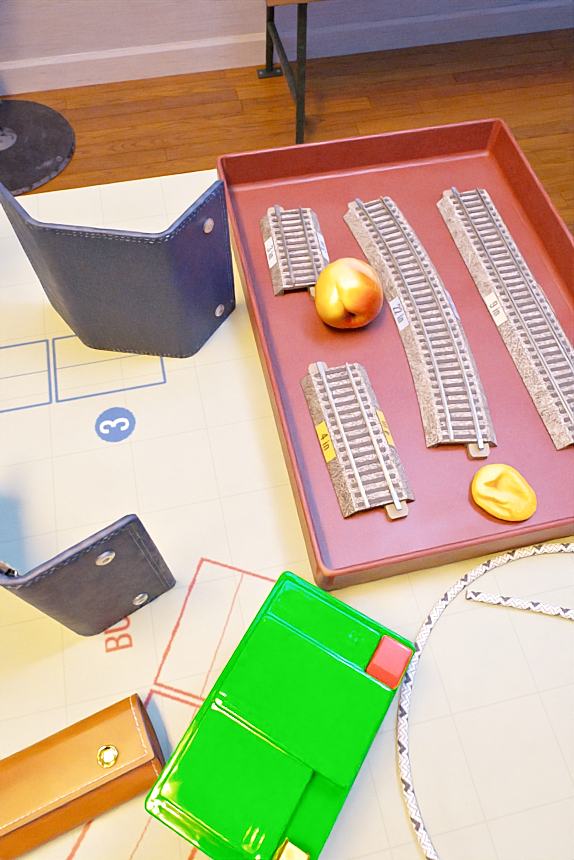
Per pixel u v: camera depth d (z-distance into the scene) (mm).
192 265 374
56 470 395
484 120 510
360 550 371
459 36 2057
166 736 326
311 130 1845
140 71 1922
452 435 395
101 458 400
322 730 252
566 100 1935
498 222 487
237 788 244
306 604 278
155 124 1843
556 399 412
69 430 409
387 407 417
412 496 384
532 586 367
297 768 248
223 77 1954
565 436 401
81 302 393
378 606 360
